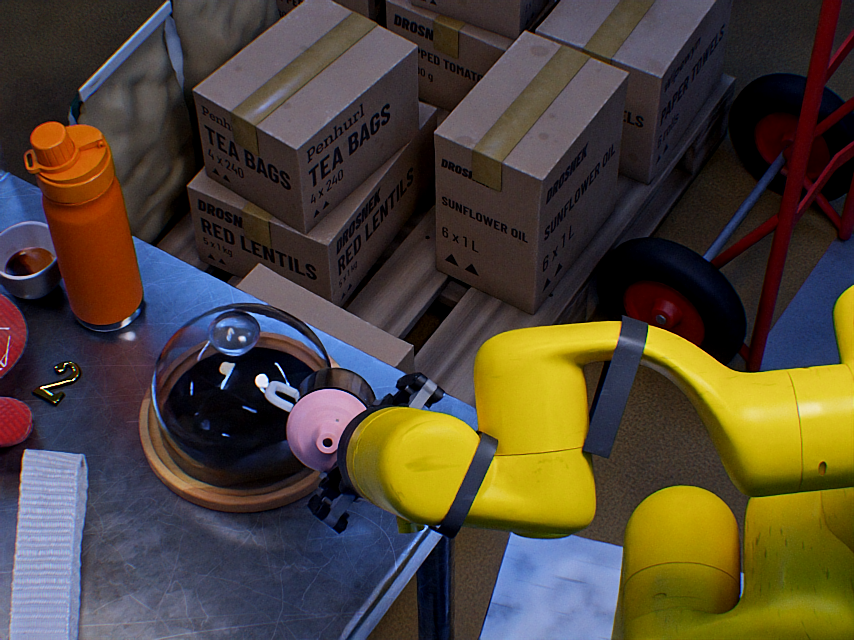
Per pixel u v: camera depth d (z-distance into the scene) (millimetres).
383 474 1102
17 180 1776
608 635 1648
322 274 2527
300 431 1360
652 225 2879
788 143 2839
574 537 1719
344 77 2429
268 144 2380
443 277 2650
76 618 1432
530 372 1116
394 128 2538
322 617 1447
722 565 1344
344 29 2492
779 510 1305
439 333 2581
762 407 1111
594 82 2490
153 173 2608
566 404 1122
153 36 2533
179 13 2606
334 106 2391
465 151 2417
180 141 2653
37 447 1560
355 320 2328
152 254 1708
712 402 1109
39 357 1627
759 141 2898
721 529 1365
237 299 1670
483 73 2764
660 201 2913
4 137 3062
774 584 1266
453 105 2864
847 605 1252
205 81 2428
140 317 1657
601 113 2468
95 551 1490
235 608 1453
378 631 2424
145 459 1551
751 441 1106
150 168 2596
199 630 1440
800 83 2769
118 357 1626
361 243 2582
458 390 2513
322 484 1338
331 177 2457
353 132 2443
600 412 1121
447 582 1738
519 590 1681
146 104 2543
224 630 1440
